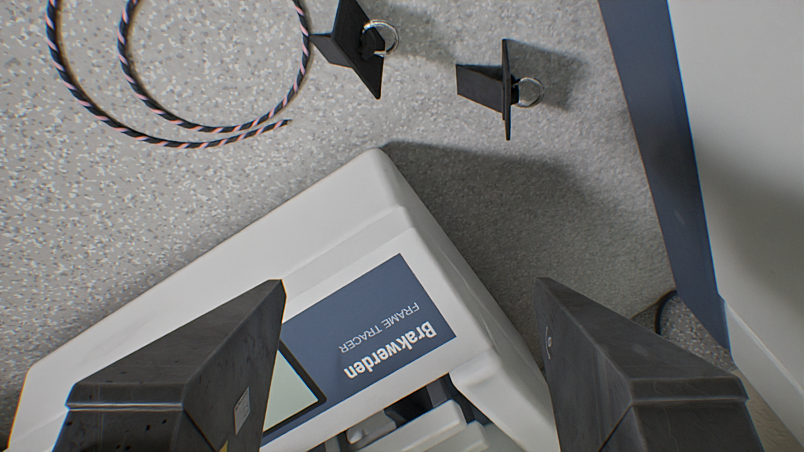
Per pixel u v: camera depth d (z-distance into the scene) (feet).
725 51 0.769
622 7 1.007
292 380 1.083
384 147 1.280
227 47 1.038
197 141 1.142
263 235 1.203
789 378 1.302
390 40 1.119
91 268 1.266
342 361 1.076
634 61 1.100
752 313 1.283
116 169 1.130
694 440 0.368
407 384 1.105
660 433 0.371
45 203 1.133
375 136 1.254
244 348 0.522
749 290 1.217
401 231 1.010
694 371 0.402
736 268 1.218
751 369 1.555
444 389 1.368
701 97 0.917
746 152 0.878
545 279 0.668
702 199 1.192
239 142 1.170
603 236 1.713
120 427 0.373
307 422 1.115
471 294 1.281
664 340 0.464
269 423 1.109
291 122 1.174
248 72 1.080
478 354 1.107
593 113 1.388
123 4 0.942
